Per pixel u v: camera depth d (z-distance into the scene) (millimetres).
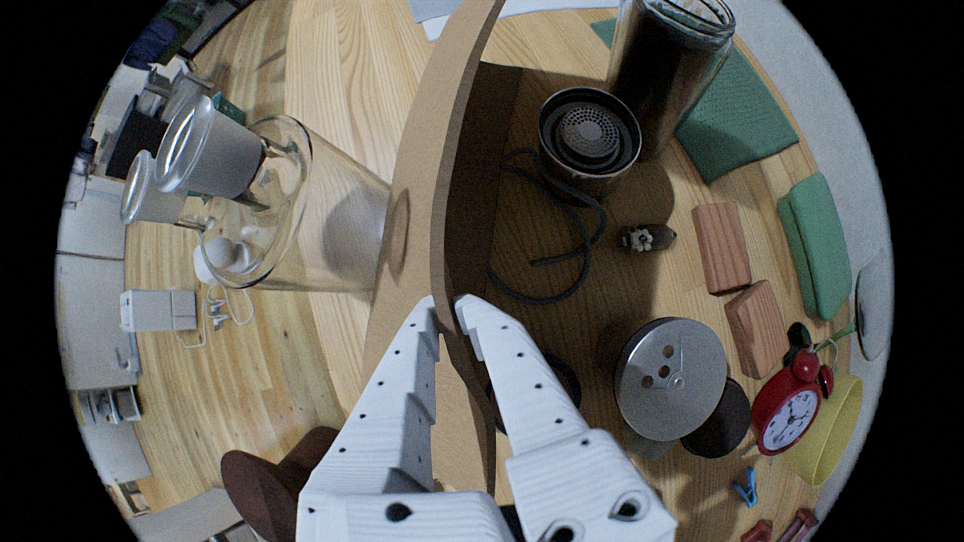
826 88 92
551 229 263
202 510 1019
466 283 265
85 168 393
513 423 65
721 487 219
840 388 134
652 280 247
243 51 1525
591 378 254
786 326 214
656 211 247
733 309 207
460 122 93
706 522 218
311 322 1259
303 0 345
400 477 62
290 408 1277
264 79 1417
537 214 266
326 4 330
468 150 266
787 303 215
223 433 1388
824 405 150
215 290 1398
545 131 205
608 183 198
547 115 203
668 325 148
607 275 254
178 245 1511
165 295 1193
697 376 142
